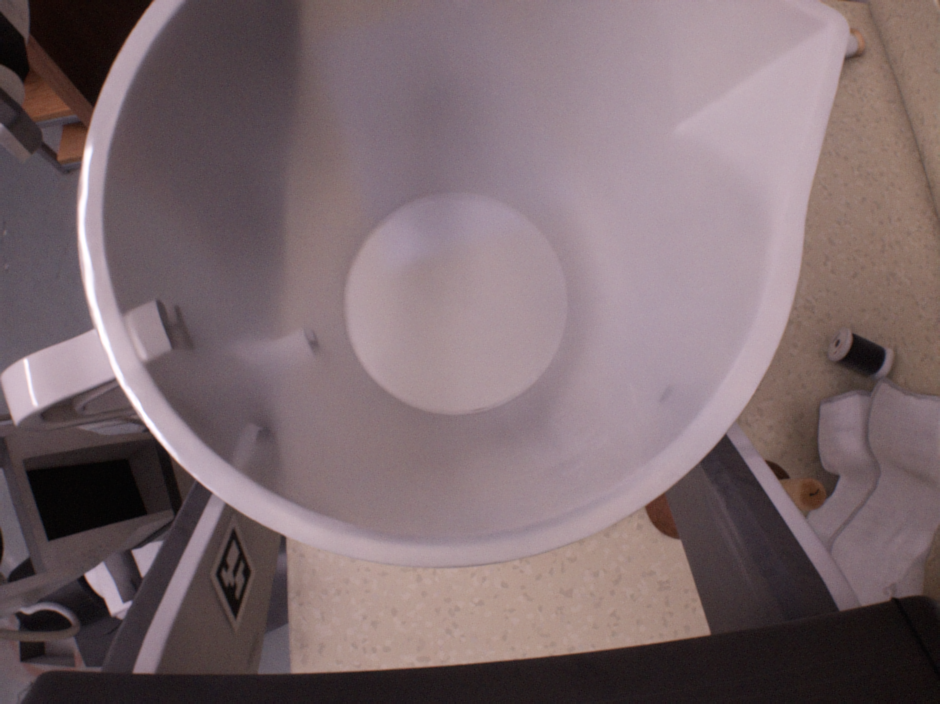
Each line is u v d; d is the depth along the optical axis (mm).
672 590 449
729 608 88
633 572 452
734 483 90
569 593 448
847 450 464
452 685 54
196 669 78
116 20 824
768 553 78
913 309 506
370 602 445
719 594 93
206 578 86
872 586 446
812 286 509
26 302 1428
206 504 96
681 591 449
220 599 88
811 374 490
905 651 51
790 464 473
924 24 507
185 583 80
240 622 95
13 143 128
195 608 81
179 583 80
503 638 440
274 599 1122
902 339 499
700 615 445
